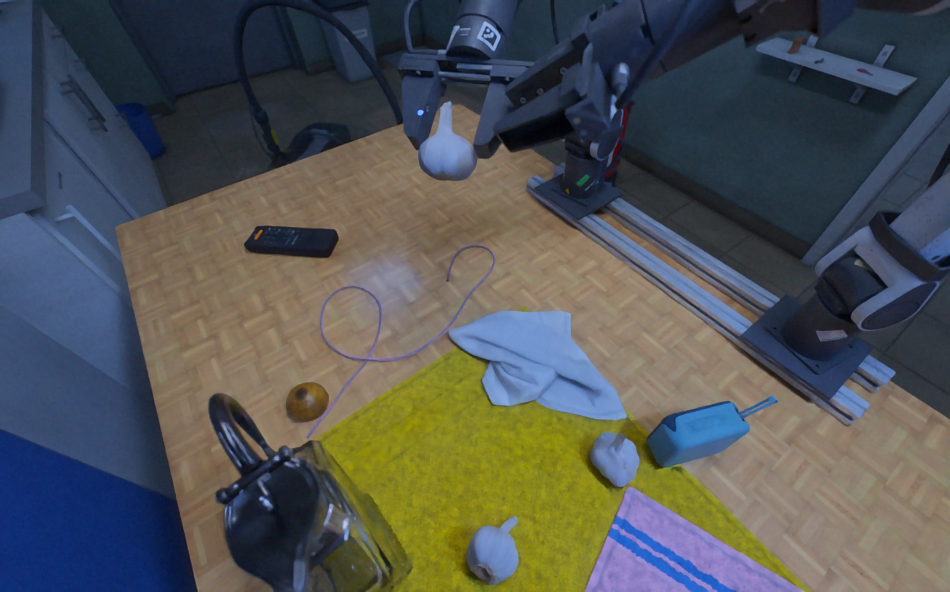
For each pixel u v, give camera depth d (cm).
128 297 104.5
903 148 137.5
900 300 45.0
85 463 76.7
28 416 69.9
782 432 54.7
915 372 146.0
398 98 292.1
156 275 75.5
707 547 45.7
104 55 247.0
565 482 50.7
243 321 68.3
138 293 72.7
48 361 82.1
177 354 64.3
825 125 153.0
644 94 208.1
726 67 171.3
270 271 75.6
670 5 25.7
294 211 86.9
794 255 183.9
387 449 53.7
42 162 88.8
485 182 92.4
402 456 53.1
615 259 76.0
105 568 67.9
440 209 86.4
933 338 155.0
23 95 104.1
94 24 236.9
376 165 97.6
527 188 89.1
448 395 58.5
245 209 87.6
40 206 79.8
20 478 62.1
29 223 80.3
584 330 65.9
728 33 26.0
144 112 232.4
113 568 69.5
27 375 74.8
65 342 97.7
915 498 49.3
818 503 49.1
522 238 80.2
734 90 172.9
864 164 149.0
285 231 79.3
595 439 54.1
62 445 73.6
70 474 71.7
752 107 170.4
